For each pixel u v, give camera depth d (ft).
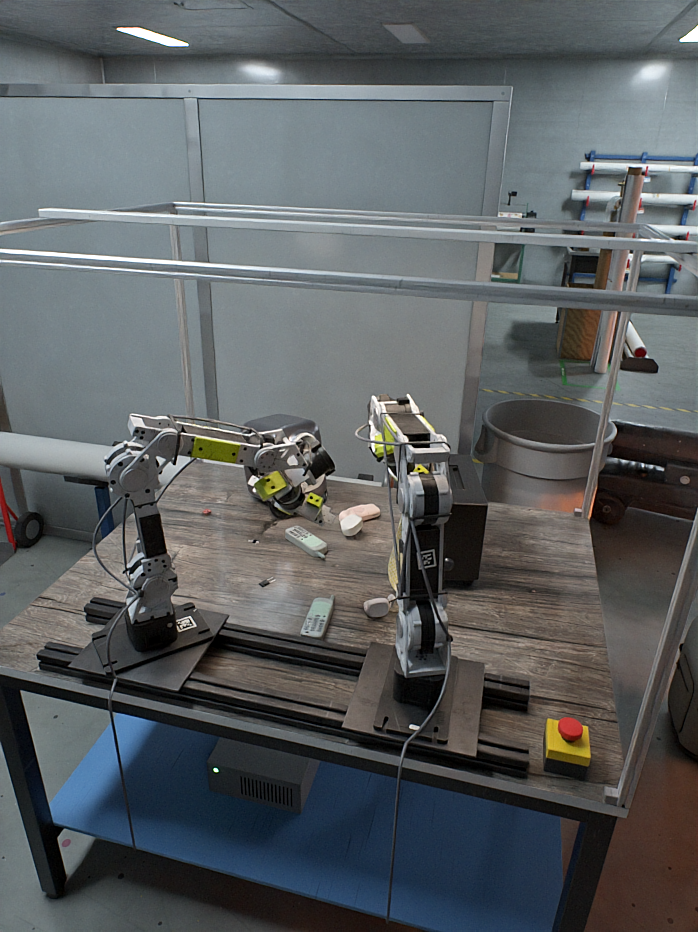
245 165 7.412
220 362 8.500
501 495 9.105
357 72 28.492
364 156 7.071
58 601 4.894
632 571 9.939
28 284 8.719
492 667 4.375
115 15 21.128
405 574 3.668
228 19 21.280
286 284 2.749
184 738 5.977
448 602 4.999
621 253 17.700
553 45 24.538
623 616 8.955
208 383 8.647
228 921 5.295
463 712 3.816
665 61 25.736
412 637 3.641
